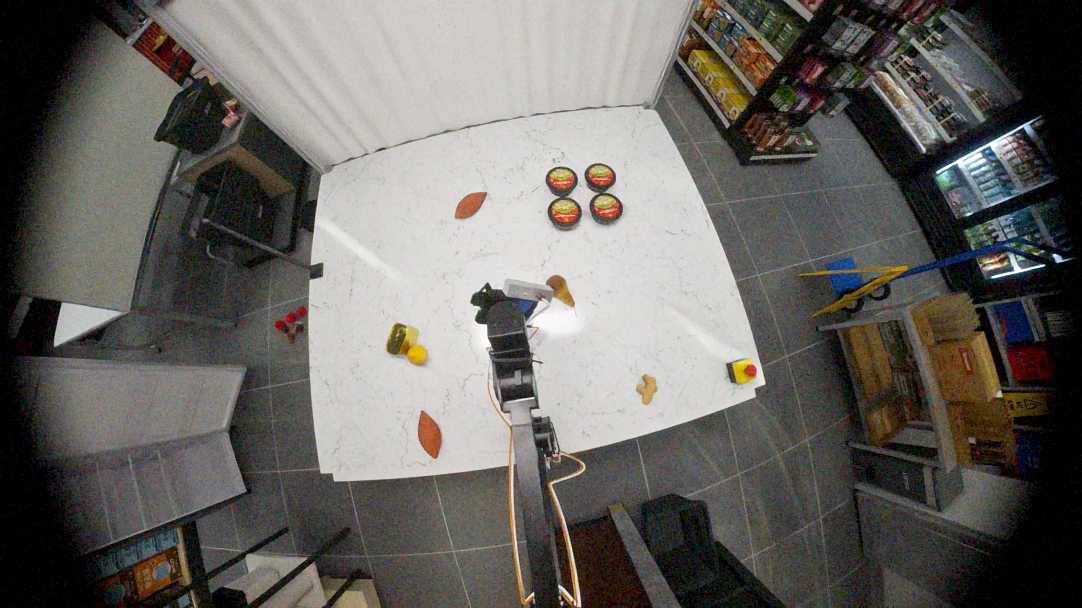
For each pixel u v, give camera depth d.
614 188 0.925
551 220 0.843
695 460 1.348
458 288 0.844
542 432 0.575
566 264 0.858
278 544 1.208
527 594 1.178
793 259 1.633
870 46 0.935
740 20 1.325
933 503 0.754
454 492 1.331
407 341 0.748
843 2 0.779
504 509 1.308
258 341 1.543
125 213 0.862
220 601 0.683
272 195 1.674
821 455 1.305
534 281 0.846
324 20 0.493
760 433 1.366
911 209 1.768
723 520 1.250
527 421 0.387
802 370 1.446
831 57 1.111
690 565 1.086
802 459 1.308
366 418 0.749
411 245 0.884
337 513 1.282
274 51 0.510
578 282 0.843
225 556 1.153
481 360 0.791
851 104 1.974
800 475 1.284
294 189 1.707
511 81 0.851
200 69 1.174
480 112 0.955
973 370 0.655
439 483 1.343
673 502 1.186
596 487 1.331
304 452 1.369
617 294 0.833
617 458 1.368
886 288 1.389
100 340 1.550
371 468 0.712
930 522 0.729
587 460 1.369
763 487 1.284
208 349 1.529
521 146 0.977
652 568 0.775
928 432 1.269
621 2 0.617
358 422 0.746
